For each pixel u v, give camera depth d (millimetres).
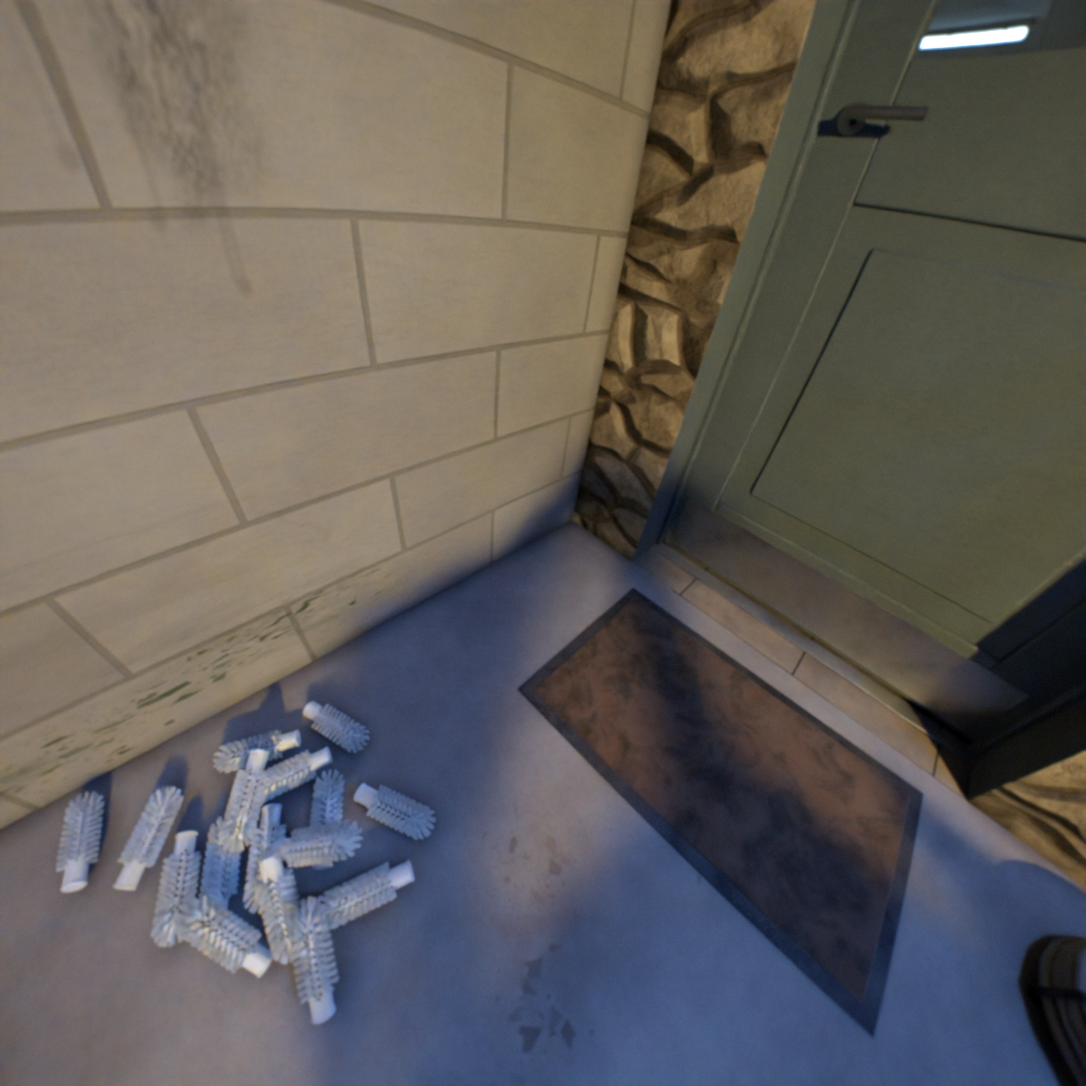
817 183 647
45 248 308
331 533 697
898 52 503
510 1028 448
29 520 396
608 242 772
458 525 926
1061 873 590
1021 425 572
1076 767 541
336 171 430
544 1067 421
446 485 831
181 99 316
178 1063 386
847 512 829
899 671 851
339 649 864
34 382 348
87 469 414
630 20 546
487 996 471
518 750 733
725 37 542
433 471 785
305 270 464
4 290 303
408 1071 408
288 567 671
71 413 380
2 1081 362
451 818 636
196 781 631
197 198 363
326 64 369
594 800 676
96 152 299
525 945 517
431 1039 433
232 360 462
